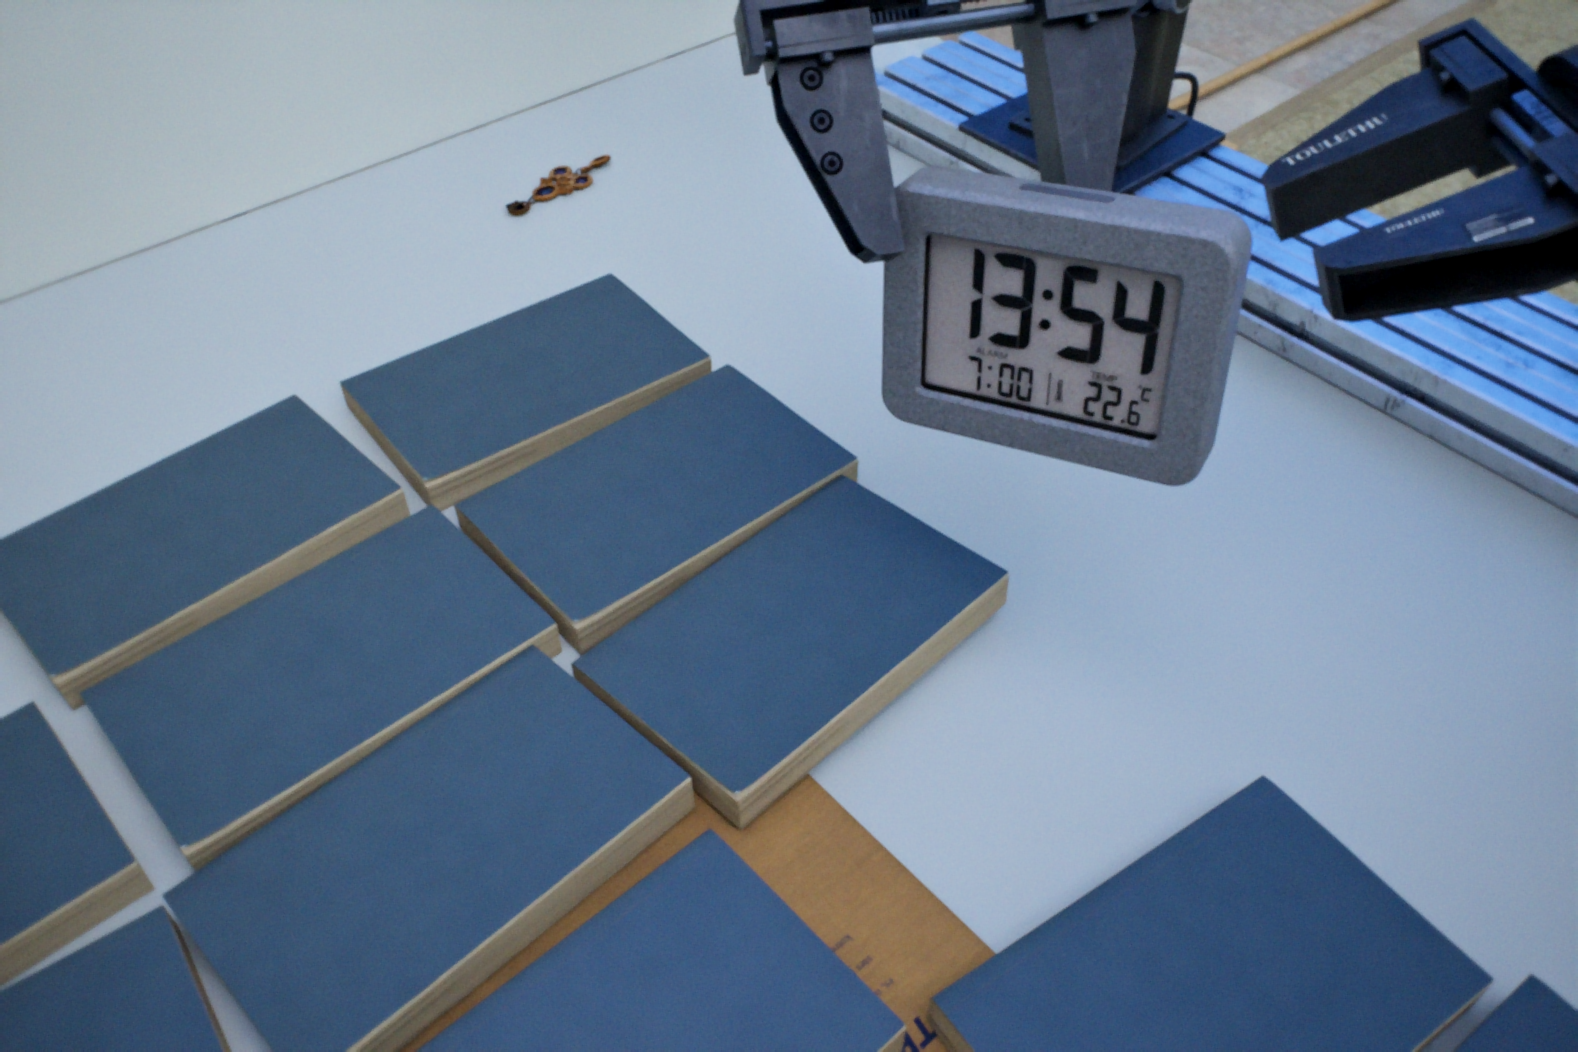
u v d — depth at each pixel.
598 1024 0.453
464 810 0.515
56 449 0.700
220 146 0.835
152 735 0.543
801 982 0.464
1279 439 0.714
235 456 0.667
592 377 0.715
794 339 0.775
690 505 0.643
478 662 0.571
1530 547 0.656
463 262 0.831
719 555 0.631
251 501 0.643
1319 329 0.736
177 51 0.785
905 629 0.579
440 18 0.889
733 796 0.517
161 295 0.803
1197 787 0.553
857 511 0.640
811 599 0.596
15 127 0.748
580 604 0.594
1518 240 0.401
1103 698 0.586
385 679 0.564
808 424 0.688
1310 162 0.467
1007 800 0.547
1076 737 0.571
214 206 0.854
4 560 0.614
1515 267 0.422
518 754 0.535
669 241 0.850
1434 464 0.700
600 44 0.989
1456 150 0.461
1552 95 0.435
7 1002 0.461
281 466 0.662
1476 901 0.515
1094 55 0.462
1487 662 0.602
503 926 0.477
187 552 0.618
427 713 0.558
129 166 0.803
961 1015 0.456
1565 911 0.513
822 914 0.506
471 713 0.552
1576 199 0.395
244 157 0.849
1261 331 0.767
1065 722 0.576
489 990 0.483
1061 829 0.537
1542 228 0.399
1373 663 0.602
